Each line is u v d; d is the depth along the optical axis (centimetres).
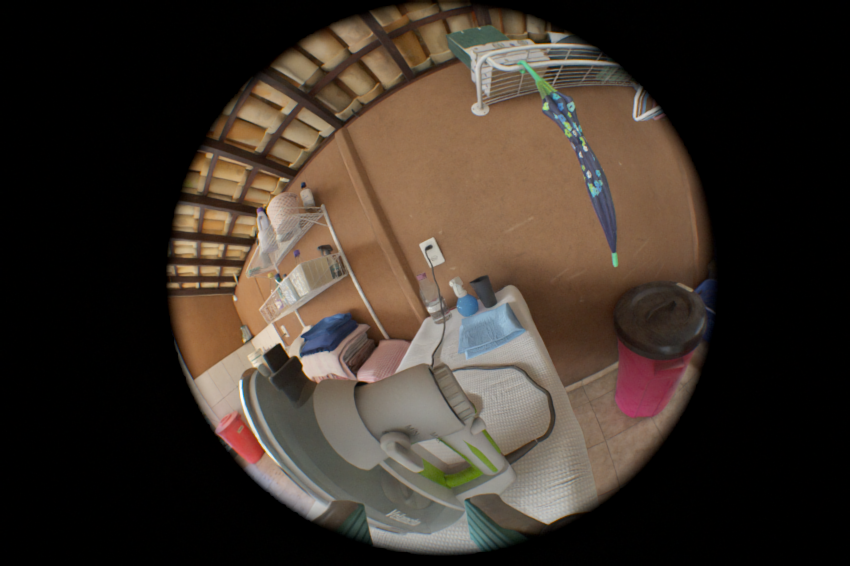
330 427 7.2
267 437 5.4
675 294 37.1
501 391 28.9
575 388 86.5
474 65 40.0
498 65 28.0
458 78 54.8
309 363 77.1
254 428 5.1
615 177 53.4
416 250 83.4
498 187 68.8
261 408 6.1
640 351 37.0
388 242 81.9
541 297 77.6
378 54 44.3
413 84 59.1
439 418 8.7
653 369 31.4
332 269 85.4
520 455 14.1
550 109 28.8
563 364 84.5
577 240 67.2
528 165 63.3
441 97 60.0
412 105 63.4
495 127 60.9
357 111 76.8
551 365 28.8
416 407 8.8
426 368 11.1
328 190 83.7
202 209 51.3
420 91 60.2
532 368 30.3
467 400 9.7
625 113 37.7
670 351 25.2
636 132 39.6
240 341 159.3
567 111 26.6
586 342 78.3
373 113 67.2
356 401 9.2
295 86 38.6
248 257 130.2
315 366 75.2
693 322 20.9
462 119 62.3
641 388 37.9
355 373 76.7
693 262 44.1
